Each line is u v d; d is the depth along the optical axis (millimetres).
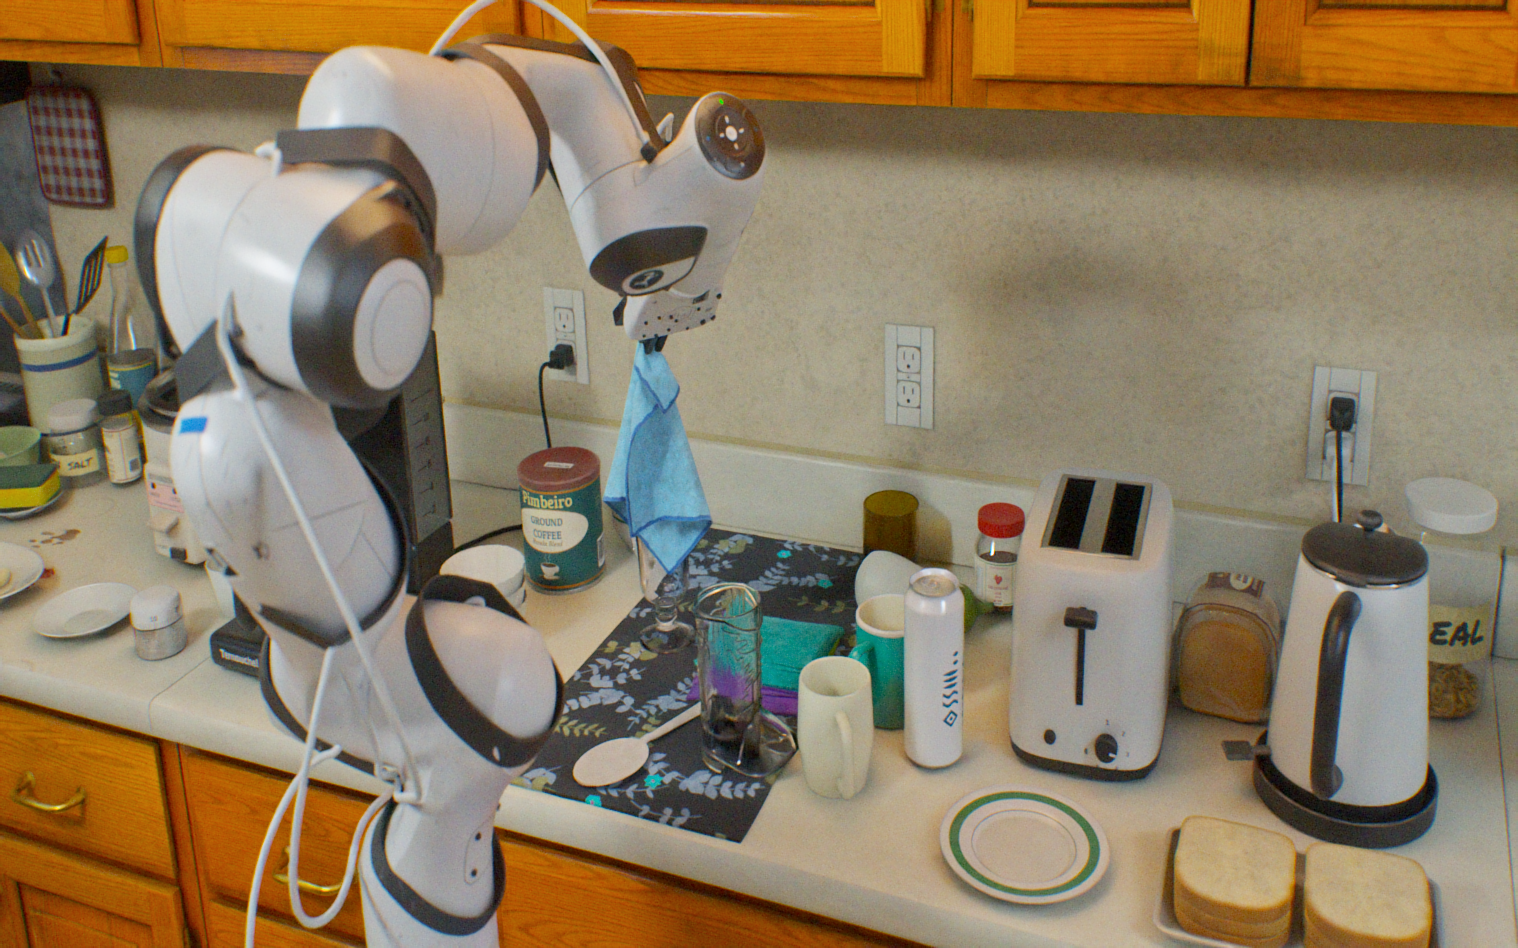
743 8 1572
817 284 1974
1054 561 1515
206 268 921
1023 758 1573
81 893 1944
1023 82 1486
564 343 2160
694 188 1250
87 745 1858
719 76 1619
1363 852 1361
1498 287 1641
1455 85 1313
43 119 2439
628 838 1519
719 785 1560
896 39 1507
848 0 1528
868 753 1534
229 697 1770
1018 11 1452
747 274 2013
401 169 955
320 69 982
